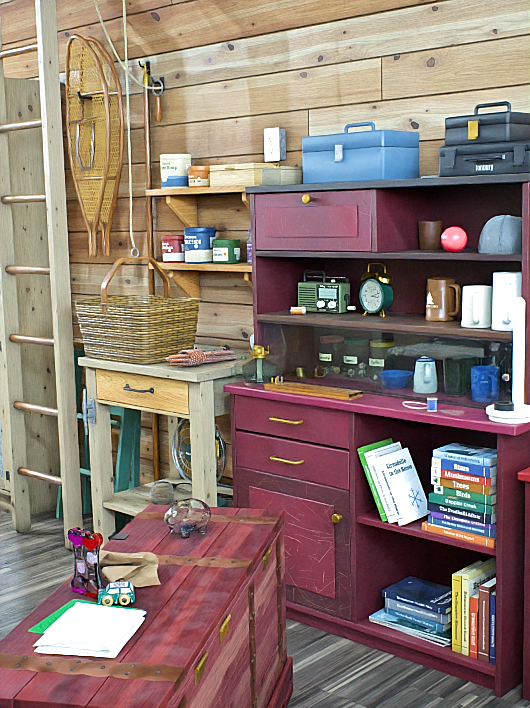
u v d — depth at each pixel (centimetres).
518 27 285.6
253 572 230.2
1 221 397.7
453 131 279.0
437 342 315.9
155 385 340.9
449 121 279.6
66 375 382.0
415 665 287.7
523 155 262.2
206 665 190.2
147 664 177.5
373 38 319.9
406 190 301.3
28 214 427.9
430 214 312.0
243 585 220.4
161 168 375.5
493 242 268.0
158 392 340.3
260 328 330.3
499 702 265.1
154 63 391.5
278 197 316.1
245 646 222.4
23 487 415.2
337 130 334.2
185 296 395.5
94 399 365.7
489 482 264.9
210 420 330.1
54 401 445.4
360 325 299.6
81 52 398.8
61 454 385.7
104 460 369.7
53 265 374.4
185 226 390.6
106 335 352.3
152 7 376.2
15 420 409.7
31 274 431.3
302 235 310.8
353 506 294.6
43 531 418.2
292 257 339.4
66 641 186.4
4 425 432.2
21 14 425.5
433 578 328.0
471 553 316.7
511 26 287.0
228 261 360.3
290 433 308.3
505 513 261.2
